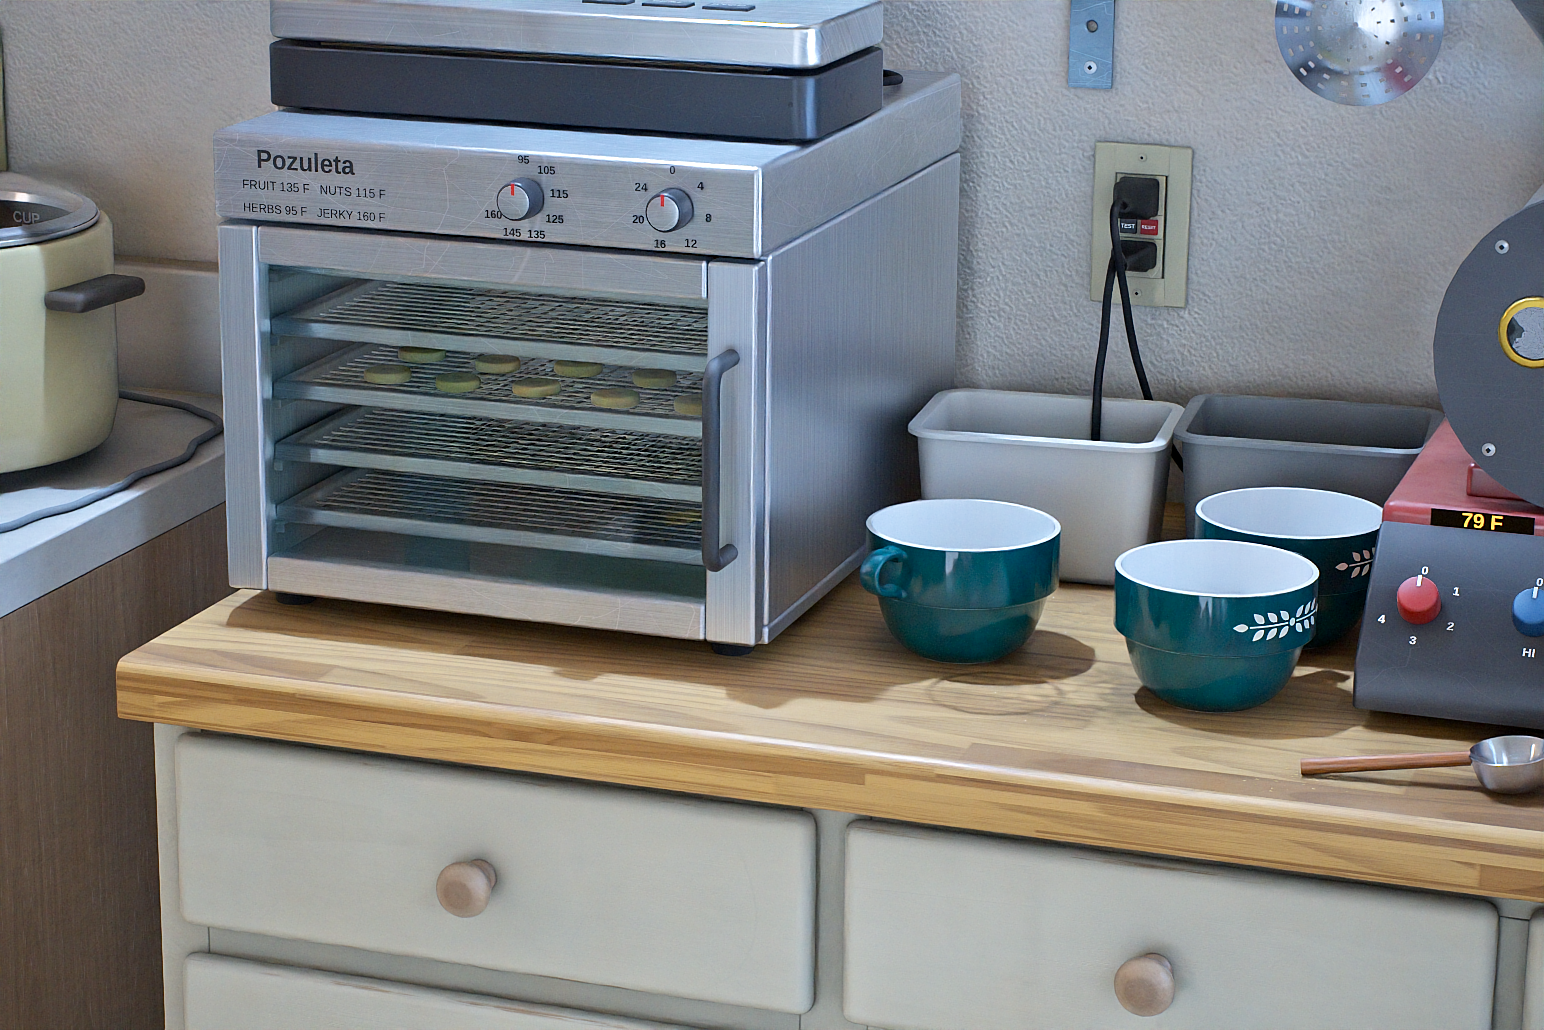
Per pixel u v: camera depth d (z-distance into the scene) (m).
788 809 2.054
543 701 2.072
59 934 2.412
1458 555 2.048
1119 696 2.091
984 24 2.480
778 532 2.139
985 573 2.104
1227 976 1.973
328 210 2.145
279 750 2.149
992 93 2.491
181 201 2.730
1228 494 2.235
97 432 2.516
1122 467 2.281
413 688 2.093
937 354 2.434
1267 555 2.113
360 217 2.138
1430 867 1.892
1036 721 2.045
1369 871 1.904
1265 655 2.029
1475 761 1.925
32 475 2.503
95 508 2.419
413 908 2.141
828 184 2.166
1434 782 1.950
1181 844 1.937
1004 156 2.499
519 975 2.151
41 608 2.346
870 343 2.282
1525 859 1.873
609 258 2.090
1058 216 2.497
